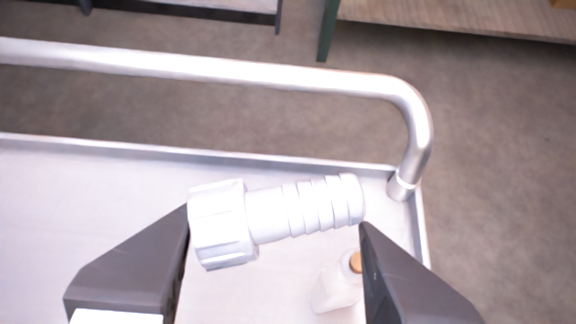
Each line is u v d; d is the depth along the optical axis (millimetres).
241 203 144
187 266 364
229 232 142
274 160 400
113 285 115
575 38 1527
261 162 404
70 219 374
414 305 127
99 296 111
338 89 373
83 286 113
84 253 361
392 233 398
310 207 148
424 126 358
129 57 358
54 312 336
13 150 399
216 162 407
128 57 358
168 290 118
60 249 361
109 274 119
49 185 388
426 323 121
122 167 404
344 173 155
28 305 337
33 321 331
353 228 397
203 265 146
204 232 142
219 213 143
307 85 370
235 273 365
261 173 415
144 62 358
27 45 352
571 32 1541
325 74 369
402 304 126
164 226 148
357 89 373
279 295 360
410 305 126
